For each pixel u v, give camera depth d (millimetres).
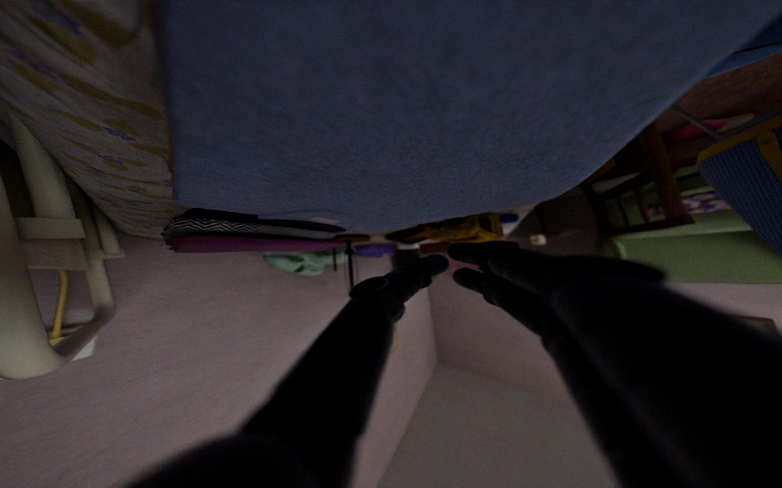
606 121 65
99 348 341
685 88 54
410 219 209
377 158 79
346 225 241
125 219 256
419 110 53
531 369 1394
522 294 75
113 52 62
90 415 323
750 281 761
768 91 546
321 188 108
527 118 61
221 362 479
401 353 1269
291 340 644
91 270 321
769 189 246
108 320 282
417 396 1355
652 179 677
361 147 70
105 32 57
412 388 1313
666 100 57
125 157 118
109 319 287
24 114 94
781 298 854
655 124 651
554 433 1054
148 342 388
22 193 189
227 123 52
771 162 231
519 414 1191
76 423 311
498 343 1538
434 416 1218
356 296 77
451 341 1780
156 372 390
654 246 935
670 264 886
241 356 517
